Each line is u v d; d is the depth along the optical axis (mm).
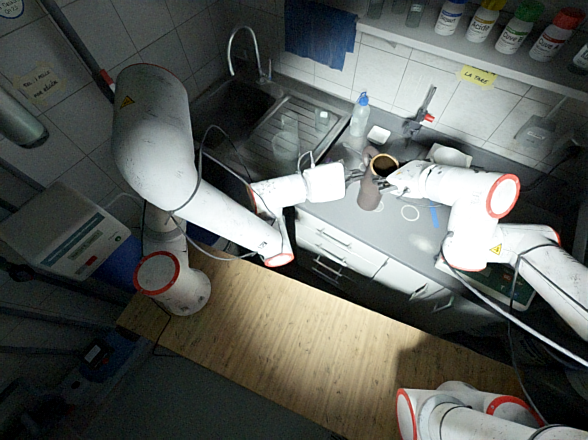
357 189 1077
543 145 963
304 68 1268
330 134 1218
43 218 772
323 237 1098
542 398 1490
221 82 1401
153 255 701
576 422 1438
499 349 1518
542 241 474
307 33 1047
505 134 1004
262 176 1109
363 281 1351
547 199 1048
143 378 1551
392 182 651
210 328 813
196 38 1204
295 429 1434
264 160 1157
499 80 886
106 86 897
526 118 927
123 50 978
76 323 1311
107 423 1452
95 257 857
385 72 1073
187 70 1242
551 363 1277
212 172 1300
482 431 370
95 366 1319
